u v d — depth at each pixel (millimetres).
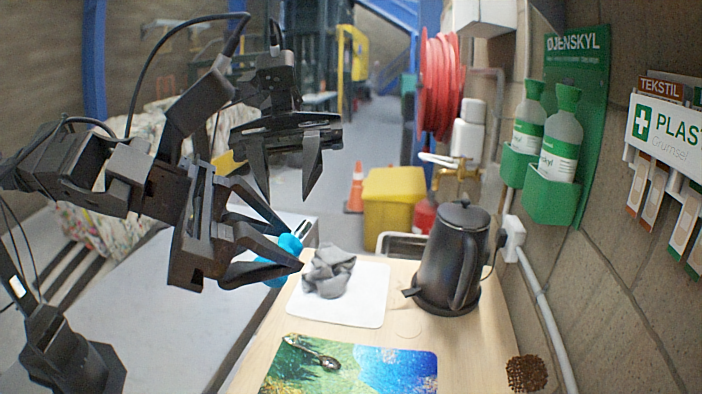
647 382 121
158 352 437
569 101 328
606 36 246
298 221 961
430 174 2812
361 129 6625
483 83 1004
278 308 618
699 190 105
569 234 389
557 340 329
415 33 7237
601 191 305
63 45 2490
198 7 5657
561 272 395
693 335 85
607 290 254
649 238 188
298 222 955
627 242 231
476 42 1073
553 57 430
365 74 9377
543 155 382
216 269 195
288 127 385
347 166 4268
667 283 143
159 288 611
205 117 175
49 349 232
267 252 210
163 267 689
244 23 176
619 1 195
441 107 1251
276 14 9945
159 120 2017
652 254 179
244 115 3390
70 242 1807
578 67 344
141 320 502
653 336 141
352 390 428
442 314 589
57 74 2555
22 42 1688
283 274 242
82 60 2983
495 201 735
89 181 166
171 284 161
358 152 4929
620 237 248
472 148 1015
